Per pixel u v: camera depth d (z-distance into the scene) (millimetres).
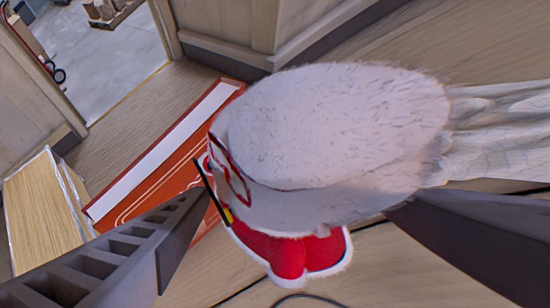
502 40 283
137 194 223
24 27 2744
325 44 1003
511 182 233
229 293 326
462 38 297
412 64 305
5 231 2193
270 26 902
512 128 241
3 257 2038
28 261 1178
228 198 57
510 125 243
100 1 2511
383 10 953
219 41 1261
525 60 268
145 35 2216
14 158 2076
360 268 245
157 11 1497
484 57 281
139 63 2076
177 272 398
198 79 1559
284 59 976
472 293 215
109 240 57
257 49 1050
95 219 238
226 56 1264
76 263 52
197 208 67
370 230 254
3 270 1959
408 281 228
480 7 306
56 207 1233
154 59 1966
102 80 2329
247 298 306
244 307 303
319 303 252
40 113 1835
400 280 230
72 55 3042
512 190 231
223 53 1270
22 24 2715
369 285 237
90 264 51
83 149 2031
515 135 231
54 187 1317
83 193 1573
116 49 2434
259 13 906
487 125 252
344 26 956
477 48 287
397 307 225
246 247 94
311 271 77
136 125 1762
